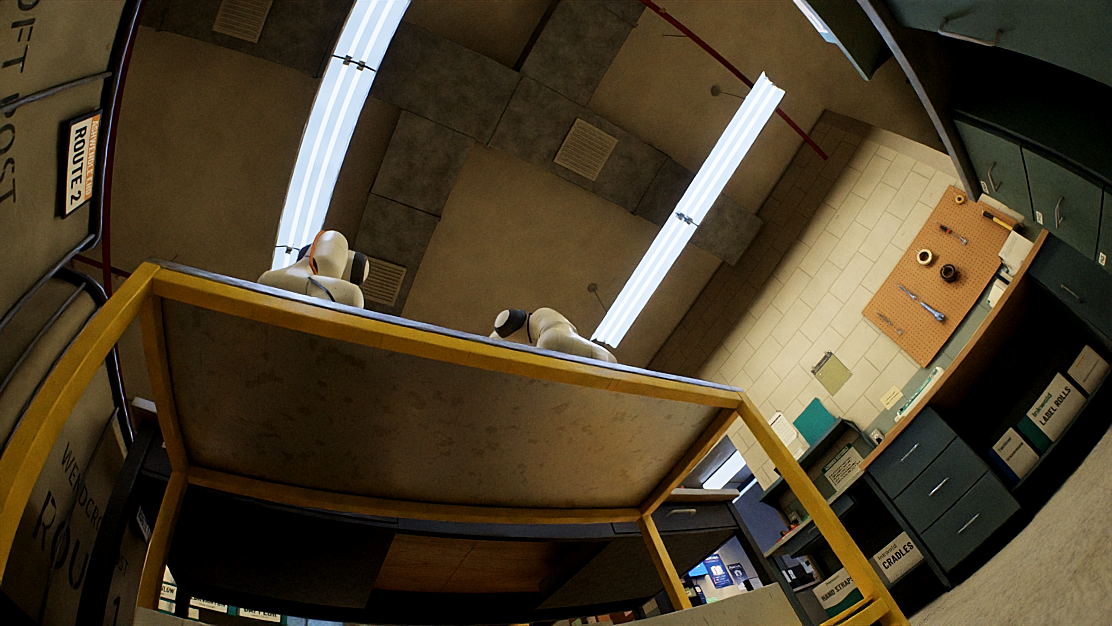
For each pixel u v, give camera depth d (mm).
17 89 143
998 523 1295
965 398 2071
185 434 543
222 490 603
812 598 4236
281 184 2555
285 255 2355
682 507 1380
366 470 718
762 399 3428
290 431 614
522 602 1484
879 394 2594
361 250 2717
